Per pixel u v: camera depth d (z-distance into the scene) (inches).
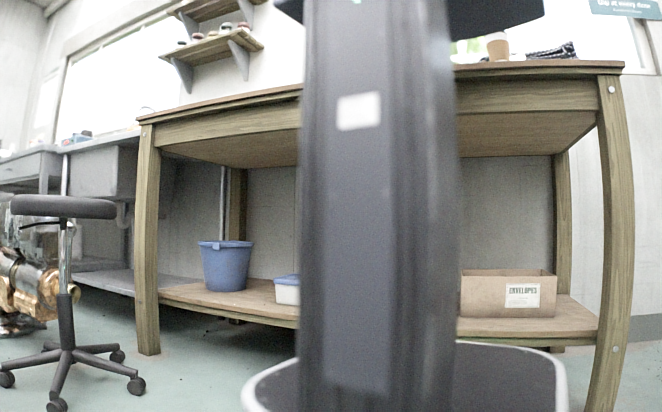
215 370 43.48
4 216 39.78
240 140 45.97
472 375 20.98
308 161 16.40
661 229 42.80
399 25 14.26
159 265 80.11
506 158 54.03
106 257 88.79
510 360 22.84
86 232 93.59
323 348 15.23
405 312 13.32
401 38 14.18
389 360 13.41
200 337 57.00
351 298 14.57
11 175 69.84
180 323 64.37
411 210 13.72
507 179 53.77
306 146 16.53
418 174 13.46
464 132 39.93
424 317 12.88
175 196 79.48
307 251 16.08
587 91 28.35
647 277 43.20
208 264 51.98
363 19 15.18
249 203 71.42
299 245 16.35
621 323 24.95
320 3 16.76
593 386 26.00
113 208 35.60
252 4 74.83
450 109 16.03
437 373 13.63
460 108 33.10
